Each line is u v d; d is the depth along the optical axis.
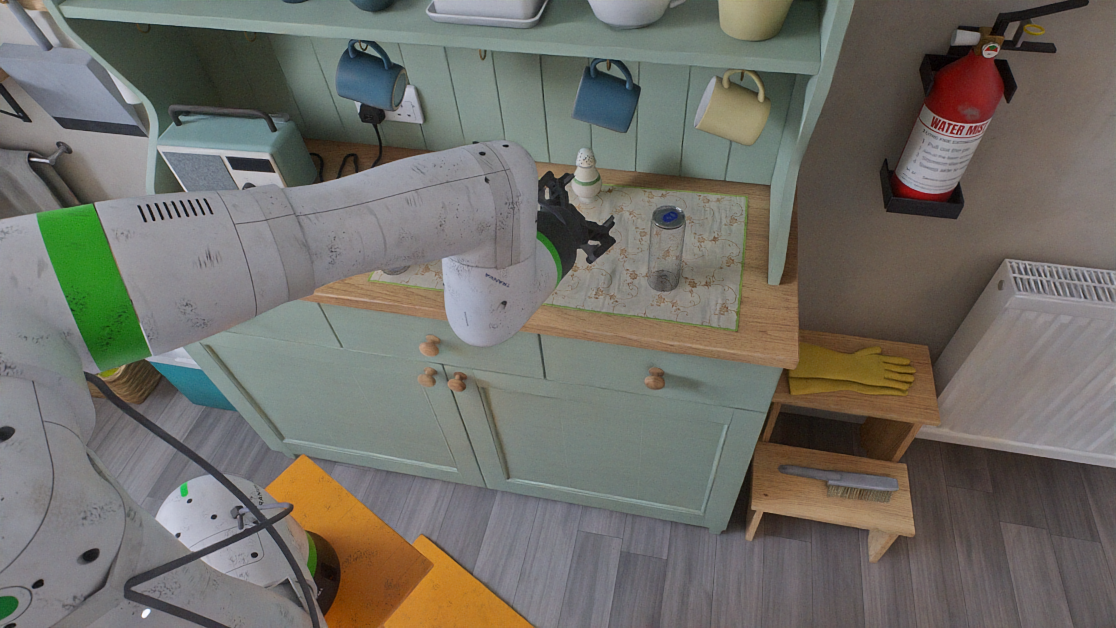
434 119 1.375
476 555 1.744
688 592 1.669
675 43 0.936
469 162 0.628
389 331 1.261
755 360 1.082
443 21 0.986
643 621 1.628
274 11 1.032
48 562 0.340
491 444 1.560
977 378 1.531
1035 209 1.302
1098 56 1.060
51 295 0.432
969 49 1.087
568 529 1.782
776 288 1.160
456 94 1.316
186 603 0.451
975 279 1.472
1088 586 1.652
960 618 1.612
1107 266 1.374
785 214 1.121
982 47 1.001
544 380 1.289
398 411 1.538
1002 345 1.431
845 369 1.539
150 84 1.263
